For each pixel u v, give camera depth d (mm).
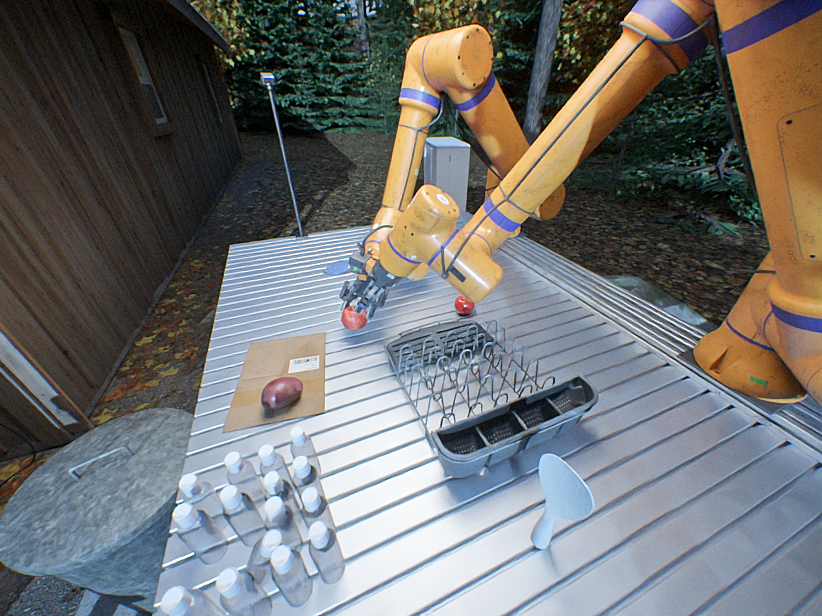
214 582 475
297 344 910
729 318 719
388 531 521
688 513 540
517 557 501
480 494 569
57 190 1759
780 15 344
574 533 517
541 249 1362
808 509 545
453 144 2629
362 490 576
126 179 2489
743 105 417
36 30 1859
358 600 460
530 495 566
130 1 3286
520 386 733
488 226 733
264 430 684
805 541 506
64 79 2011
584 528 523
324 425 690
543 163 627
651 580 476
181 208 3469
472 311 1048
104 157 2260
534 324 986
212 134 5631
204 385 792
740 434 677
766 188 442
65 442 1528
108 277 2033
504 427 609
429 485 582
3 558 707
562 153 606
